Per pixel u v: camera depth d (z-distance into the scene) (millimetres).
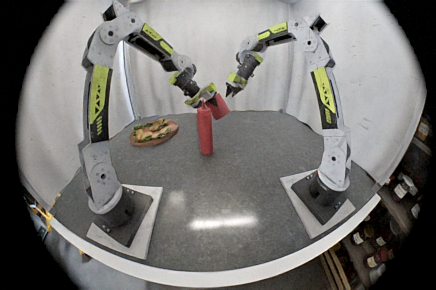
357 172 295
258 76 821
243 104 921
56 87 152
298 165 378
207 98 425
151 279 98
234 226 216
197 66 735
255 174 355
